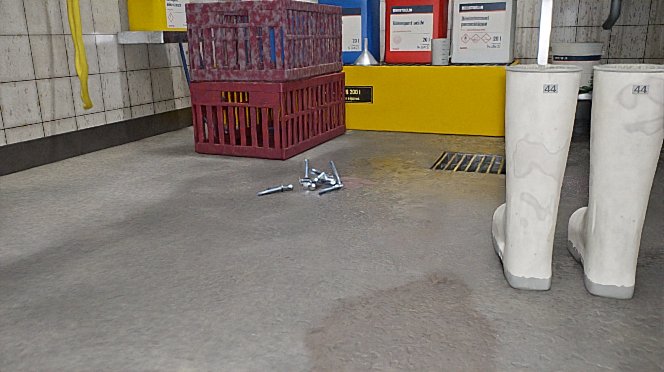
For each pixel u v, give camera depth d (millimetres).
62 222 1342
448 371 721
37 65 1917
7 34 1801
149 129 2486
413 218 1322
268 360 753
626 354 751
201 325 848
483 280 984
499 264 1050
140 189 1626
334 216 1349
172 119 2635
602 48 2622
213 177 1749
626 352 756
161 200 1509
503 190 1543
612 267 897
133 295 952
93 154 2140
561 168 893
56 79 1996
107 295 953
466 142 2235
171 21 2246
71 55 2050
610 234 887
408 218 1323
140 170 1861
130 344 799
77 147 2107
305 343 793
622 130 833
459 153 2056
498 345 778
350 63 2803
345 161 1937
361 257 1096
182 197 1535
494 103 2305
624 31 2570
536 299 910
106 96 2231
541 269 933
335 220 1319
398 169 1807
